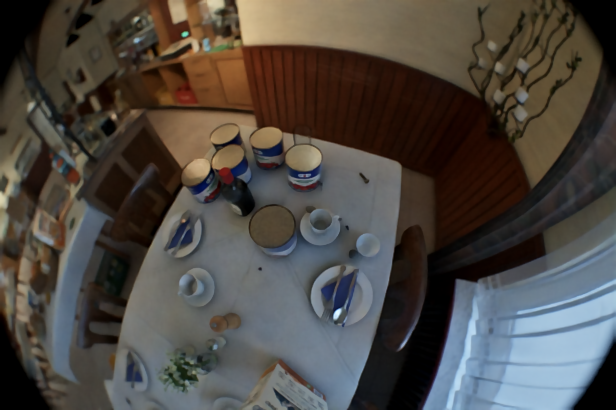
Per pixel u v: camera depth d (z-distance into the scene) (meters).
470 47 0.656
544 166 0.429
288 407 0.240
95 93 1.870
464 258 0.814
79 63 1.049
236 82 1.741
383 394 0.859
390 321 0.577
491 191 0.849
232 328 0.474
